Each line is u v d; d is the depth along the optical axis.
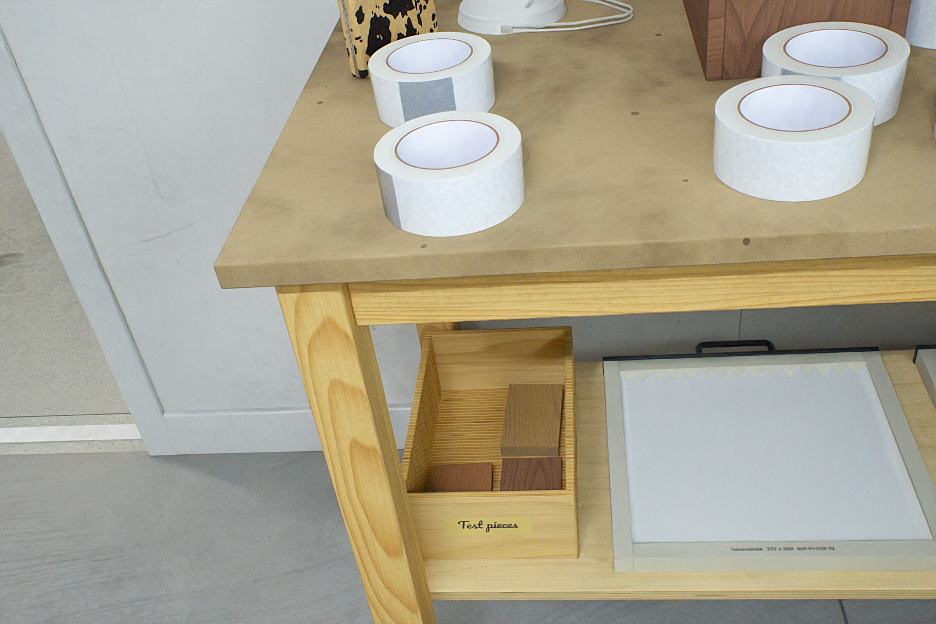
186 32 1.188
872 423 1.195
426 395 1.227
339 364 0.802
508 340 1.276
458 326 1.397
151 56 1.212
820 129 0.668
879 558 1.021
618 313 0.764
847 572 1.038
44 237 2.342
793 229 0.658
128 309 1.478
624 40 0.959
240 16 1.170
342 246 0.710
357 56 0.941
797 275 0.728
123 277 1.440
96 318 1.477
